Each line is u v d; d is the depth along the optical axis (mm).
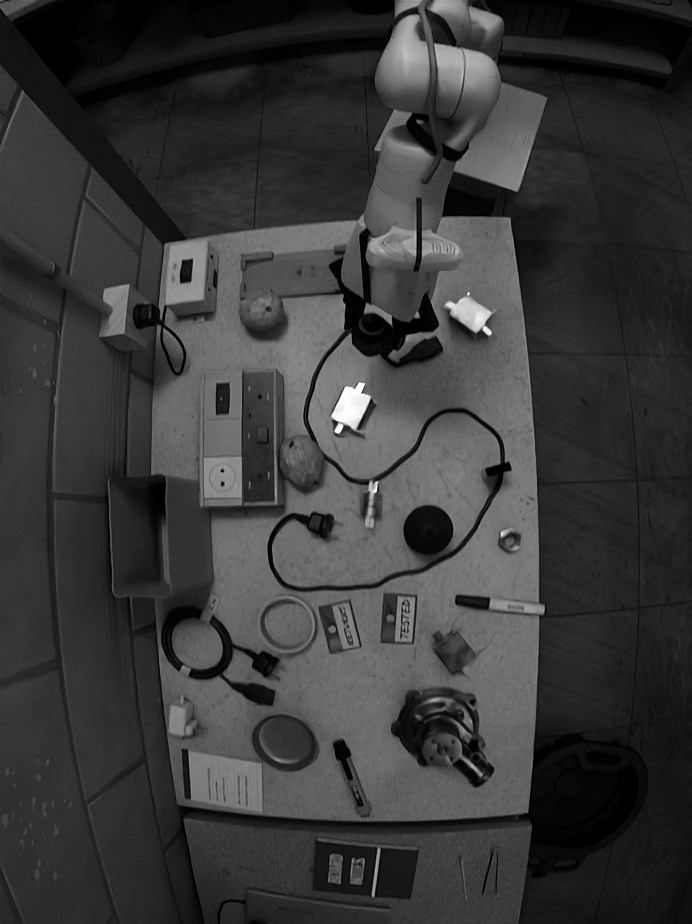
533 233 1717
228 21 1637
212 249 857
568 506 1640
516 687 799
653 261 1673
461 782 793
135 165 1878
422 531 745
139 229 809
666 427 1628
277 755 814
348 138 1803
